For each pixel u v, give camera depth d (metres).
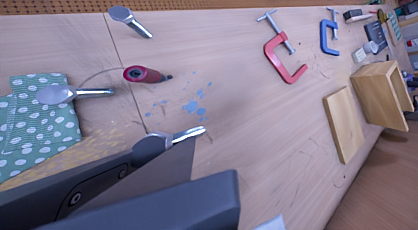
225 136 0.240
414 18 0.899
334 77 0.443
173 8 0.967
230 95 0.256
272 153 0.282
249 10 0.310
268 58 0.308
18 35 0.147
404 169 0.396
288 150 0.304
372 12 0.705
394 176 0.386
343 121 0.400
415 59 3.680
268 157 0.276
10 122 0.134
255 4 1.356
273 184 0.272
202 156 0.217
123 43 0.190
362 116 0.495
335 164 0.378
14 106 0.136
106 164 0.054
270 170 0.274
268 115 0.292
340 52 0.487
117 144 0.171
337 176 0.374
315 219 0.312
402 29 2.081
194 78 0.229
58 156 0.148
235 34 0.282
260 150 0.269
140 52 0.198
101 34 0.180
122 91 0.181
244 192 0.241
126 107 0.181
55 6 0.688
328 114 0.385
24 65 0.146
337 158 0.386
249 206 0.242
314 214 0.313
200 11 0.252
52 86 0.112
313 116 0.363
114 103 0.176
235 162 0.241
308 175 0.322
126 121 0.179
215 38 0.259
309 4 1.835
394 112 0.412
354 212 0.336
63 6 0.702
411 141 0.479
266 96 0.297
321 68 0.414
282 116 0.310
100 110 0.169
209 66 0.245
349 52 0.522
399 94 0.480
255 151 0.264
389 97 0.406
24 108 0.138
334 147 0.387
